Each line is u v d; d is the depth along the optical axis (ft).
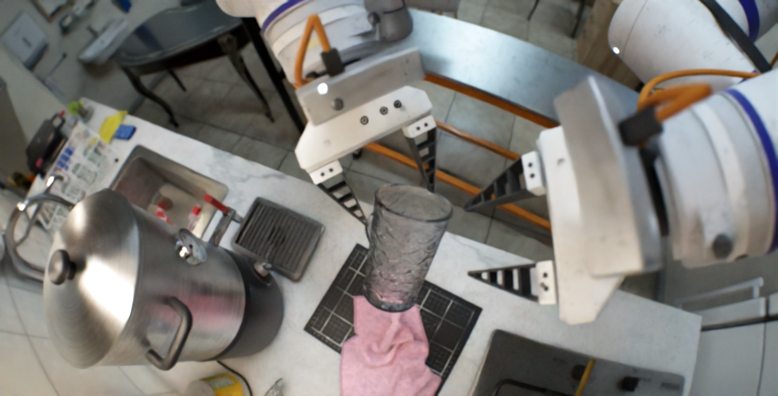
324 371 1.658
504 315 1.707
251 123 6.571
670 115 0.251
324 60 0.576
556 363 1.489
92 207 0.820
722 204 0.255
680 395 1.158
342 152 0.912
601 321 1.584
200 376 1.661
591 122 0.344
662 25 0.512
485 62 2.856
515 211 4.328
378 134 0.923
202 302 1.035
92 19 4.981
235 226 2.163
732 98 0.250
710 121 0.281
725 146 0.251
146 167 2.814
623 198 0.289
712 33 0.405
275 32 0.694
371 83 0.610
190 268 1.014
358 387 1.593
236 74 7.532
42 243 2.015
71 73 5.052
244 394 1.604
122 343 0.653
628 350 1.454
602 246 0.309
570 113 0.382
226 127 6.623
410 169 5.603
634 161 0.314
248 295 1.411
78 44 4.912
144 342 0.744
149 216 0.943
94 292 0.654
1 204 1.739
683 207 0.310
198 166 2.471
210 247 1.315
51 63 4.348
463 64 2.861
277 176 2.326
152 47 4.453
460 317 1.727
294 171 5.836
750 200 0.215
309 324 1.790
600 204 0.321
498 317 1.706
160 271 0.833
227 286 1.248
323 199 2.194
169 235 0.985
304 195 2.224
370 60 0.615
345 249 2.009
